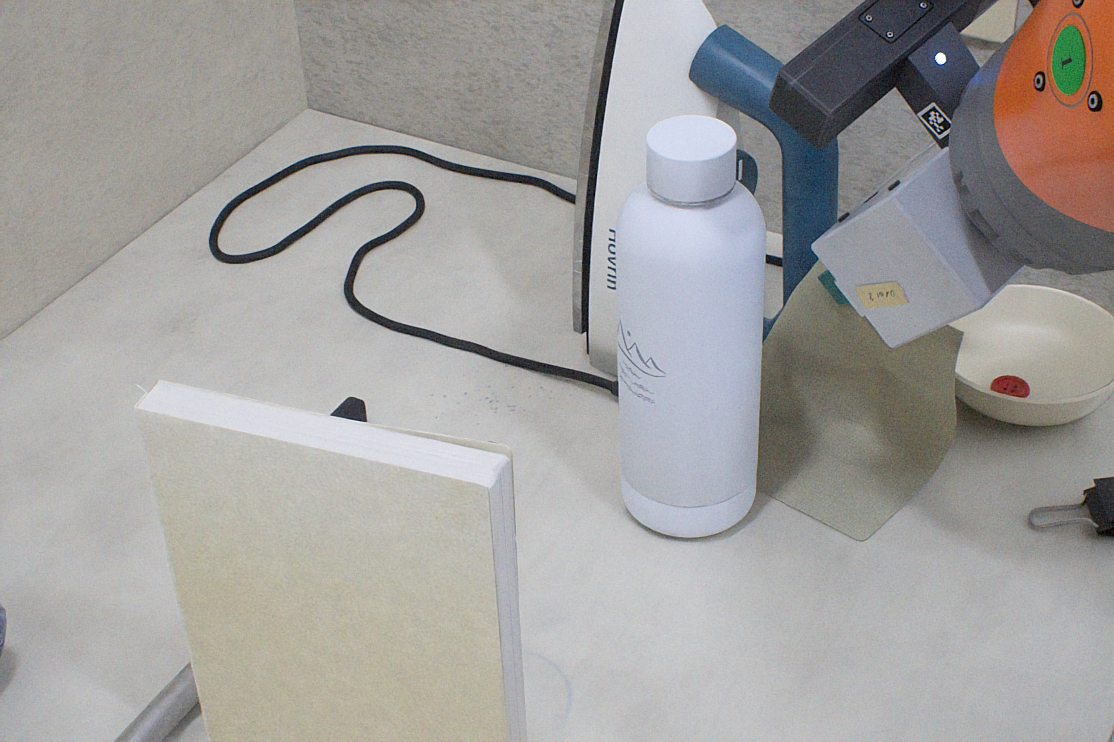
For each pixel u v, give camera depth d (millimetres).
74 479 1007
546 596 920
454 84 1245
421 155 1257
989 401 982
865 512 958
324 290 1141
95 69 1122
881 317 822
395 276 1150
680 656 884
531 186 1228
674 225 838
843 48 748
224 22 1218
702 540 947
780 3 1080
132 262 1175
